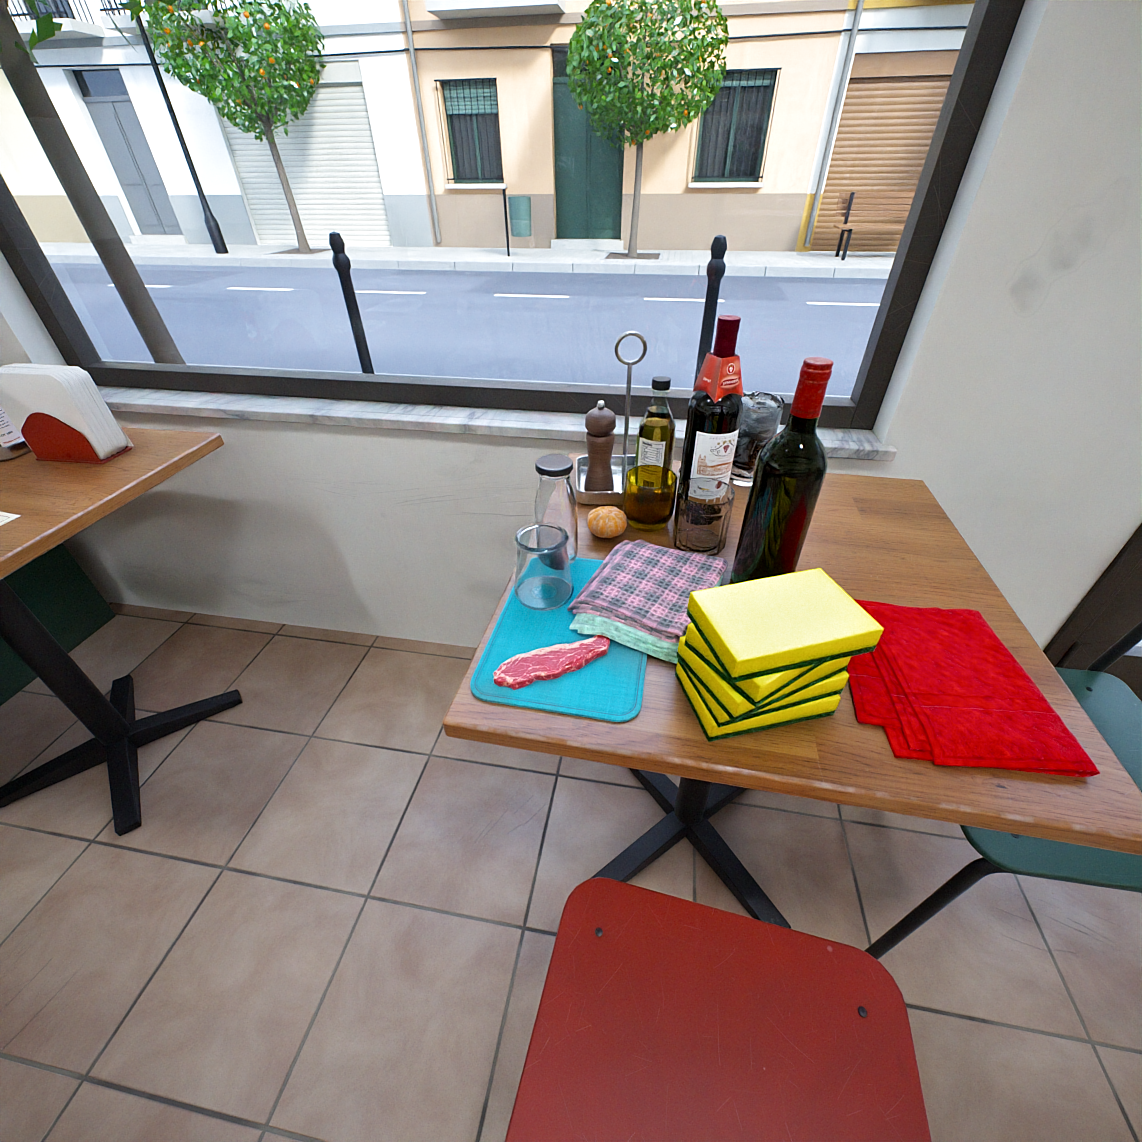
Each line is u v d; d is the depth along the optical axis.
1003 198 0.805
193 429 1.330
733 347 0.686
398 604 1.593
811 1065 0.547
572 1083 0.537
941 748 0.498
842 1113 0.519
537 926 1.042
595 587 0.668
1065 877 0.691
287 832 1.195
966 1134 0.815
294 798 1.259
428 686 1.529
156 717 1.382
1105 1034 0.907
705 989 0.598
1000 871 0.719
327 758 1.344
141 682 1.550
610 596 0.650
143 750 1.367
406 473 1.300
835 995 0.593
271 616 1.734
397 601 1.585
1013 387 0.957
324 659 1.617
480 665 0.596
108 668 1.595
